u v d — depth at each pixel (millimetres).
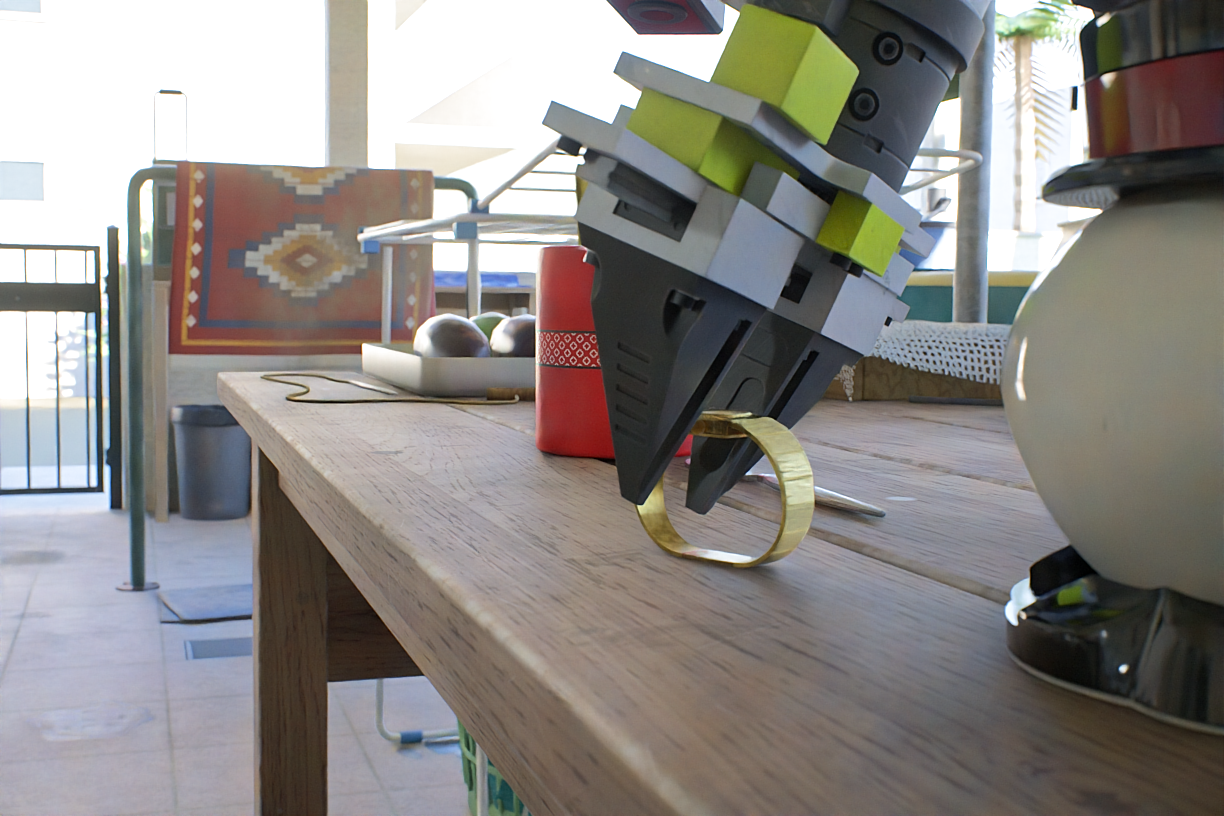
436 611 374
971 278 1742
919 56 374
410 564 409
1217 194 256
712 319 358
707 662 286
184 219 4002
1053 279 281
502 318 1264
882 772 221
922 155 1586
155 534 4985
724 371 379
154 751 2626
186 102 5341
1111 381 253
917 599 349
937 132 6333
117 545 4759
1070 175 275
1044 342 273
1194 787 216
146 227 10923
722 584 365
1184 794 212
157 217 5373
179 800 2374
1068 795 211
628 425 374
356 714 2874
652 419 368
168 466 5550
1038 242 14993
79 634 3516
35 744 2658
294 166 4115
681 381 364
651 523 411
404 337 4211
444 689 592
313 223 4111
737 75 334
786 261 372
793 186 355
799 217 365
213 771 2520
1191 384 240
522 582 364
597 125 309
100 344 5504
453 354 1067
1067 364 264
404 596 419
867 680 274
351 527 519
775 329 414
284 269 4103
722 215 340
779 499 522
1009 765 225
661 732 240
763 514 494
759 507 502
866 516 484
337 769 2539
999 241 14850
